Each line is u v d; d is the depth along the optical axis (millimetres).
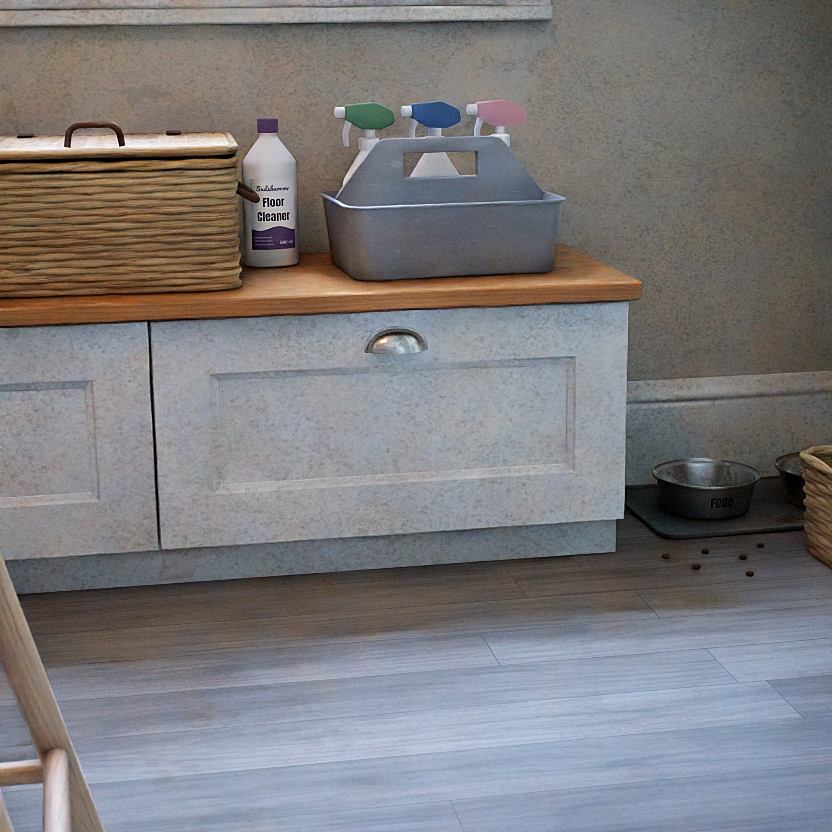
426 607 2479
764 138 3019
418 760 1973
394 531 2591
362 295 2470
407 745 2013
